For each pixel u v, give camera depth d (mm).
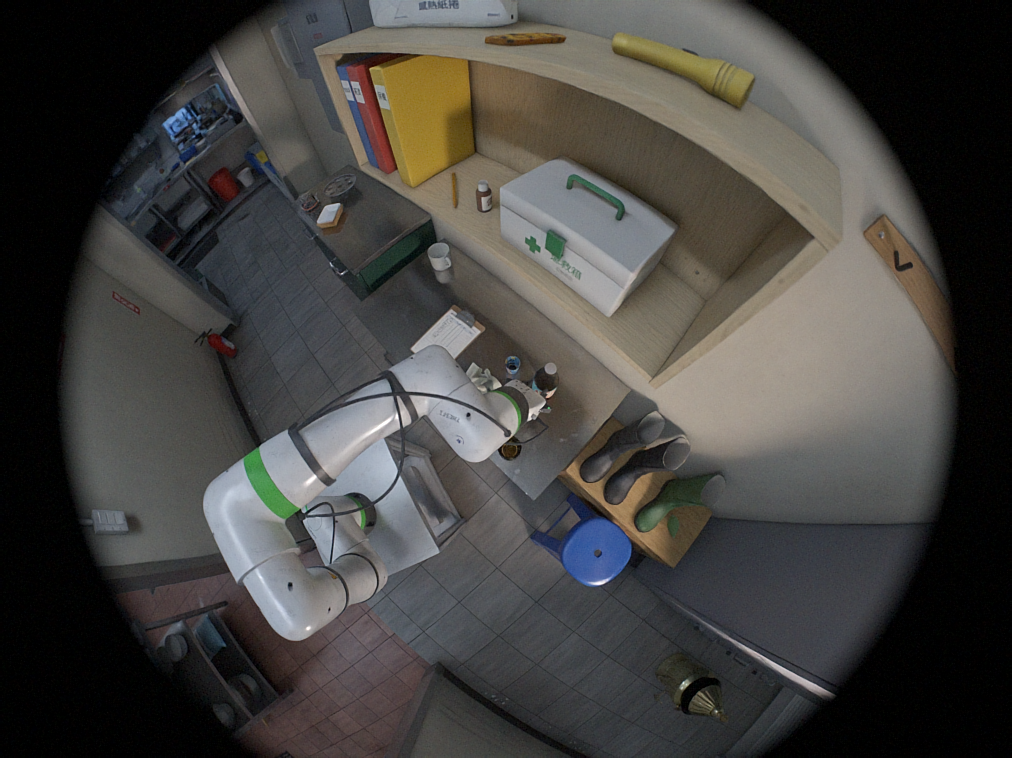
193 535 694
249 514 326
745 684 1116
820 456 486
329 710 1095
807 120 170
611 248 401
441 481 1637
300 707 1069
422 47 236
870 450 347
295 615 281
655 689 1193
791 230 217
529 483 925
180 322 1452
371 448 972
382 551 867
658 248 406
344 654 1268
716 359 616
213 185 2234
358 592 497
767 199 291
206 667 763
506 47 207
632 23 215
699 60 164
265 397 1773
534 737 1048
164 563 487
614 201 397
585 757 1005
